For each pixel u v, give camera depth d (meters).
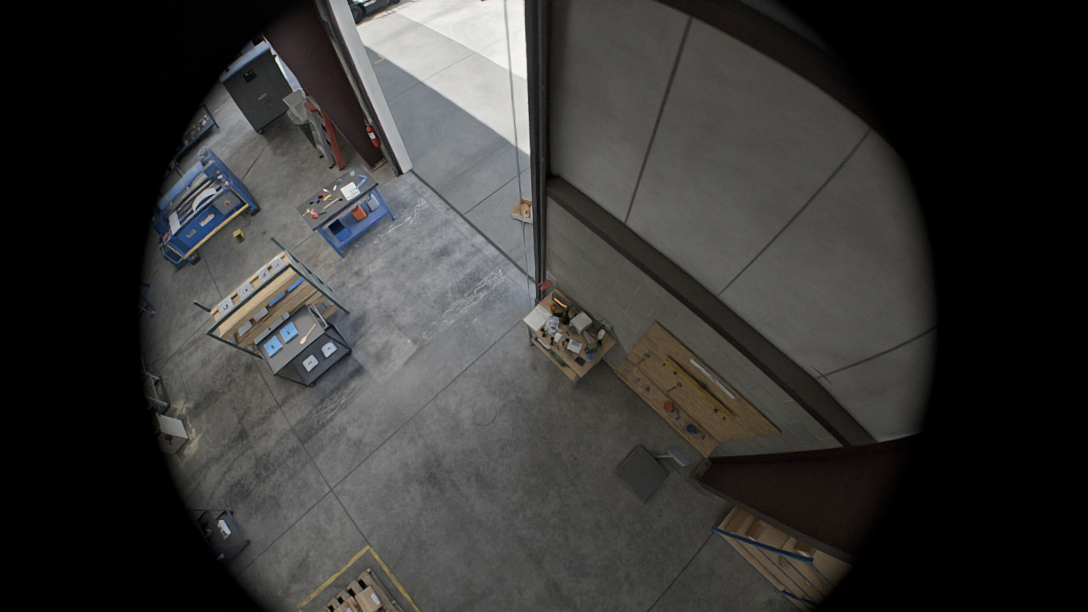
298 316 4.366
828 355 2.059
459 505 4.253
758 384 2.564
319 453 4.488
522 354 4.991
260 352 4.145
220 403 4.737
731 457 3.805
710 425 3.656
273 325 4.542
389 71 7.681
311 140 6.504
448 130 6.774
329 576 3.899
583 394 4.764
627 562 3.974
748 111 1.481
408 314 5.254
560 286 4.265
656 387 4.029
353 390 4.820
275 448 4.504
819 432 2.334
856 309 1.687
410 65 7.742
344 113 5.315
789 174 1.533
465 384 4.838
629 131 2.107
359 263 5.615
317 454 4.483
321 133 5.864
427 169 6.373
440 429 4.611
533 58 1.942
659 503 4.225
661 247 2.654
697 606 3.744
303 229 5.918
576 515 4.195
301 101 5.749
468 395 4.779
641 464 4.341
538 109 2.298
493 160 6.425
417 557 4.016
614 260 2.952
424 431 4.603
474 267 5.550
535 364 4.932
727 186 1.851
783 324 2.189
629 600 3.807
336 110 5.181
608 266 3.092
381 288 5.431
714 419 3.488
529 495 4.292
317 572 3.911
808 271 1.778
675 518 4.151
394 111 7.069
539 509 4.228
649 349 3.552
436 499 4.280
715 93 1.535
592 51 1.873
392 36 8.356
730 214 1.962
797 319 2.064
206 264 5.706
